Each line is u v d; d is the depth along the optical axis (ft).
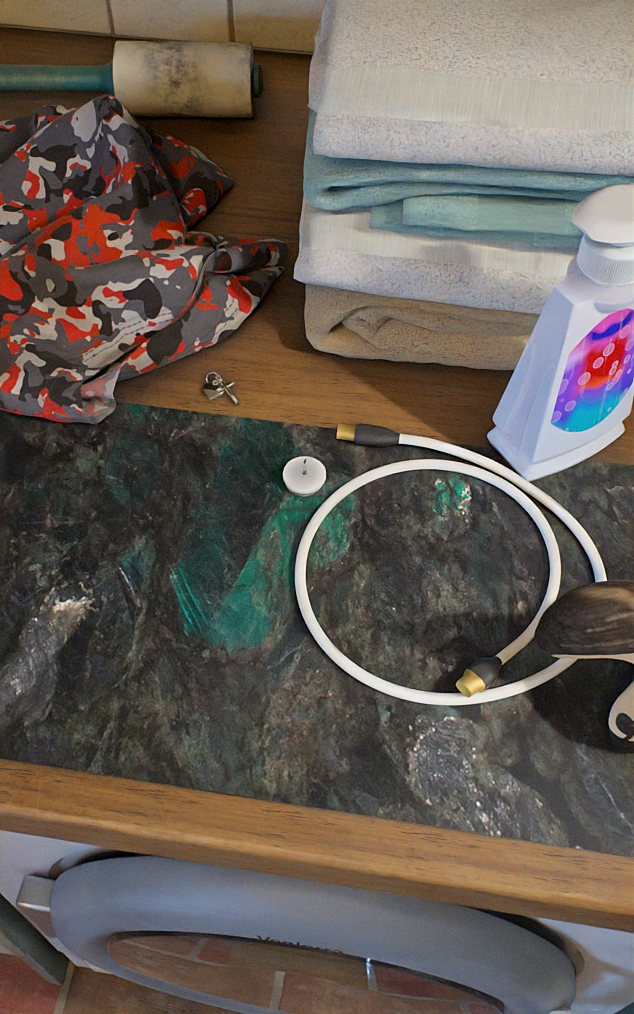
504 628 1.621
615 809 1.449
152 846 1.470
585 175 1.626
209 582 1.669
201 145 2.382
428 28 1.600
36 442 1.843
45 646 1.598
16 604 1.642
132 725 1.520
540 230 1.703
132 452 1.830
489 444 1.851
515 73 1.549
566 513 1.733
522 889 1.388
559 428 1.698
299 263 1.821
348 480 1.796
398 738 1.510
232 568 1.685
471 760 1.491
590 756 1.496
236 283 2.008
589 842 1.421
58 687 1.556
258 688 1.557
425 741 1.508
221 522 1.740
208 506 1.760
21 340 1.909
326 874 1.447
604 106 1.540
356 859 1.409
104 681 1.563
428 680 1.567
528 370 1.658
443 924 2.150
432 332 1.921
